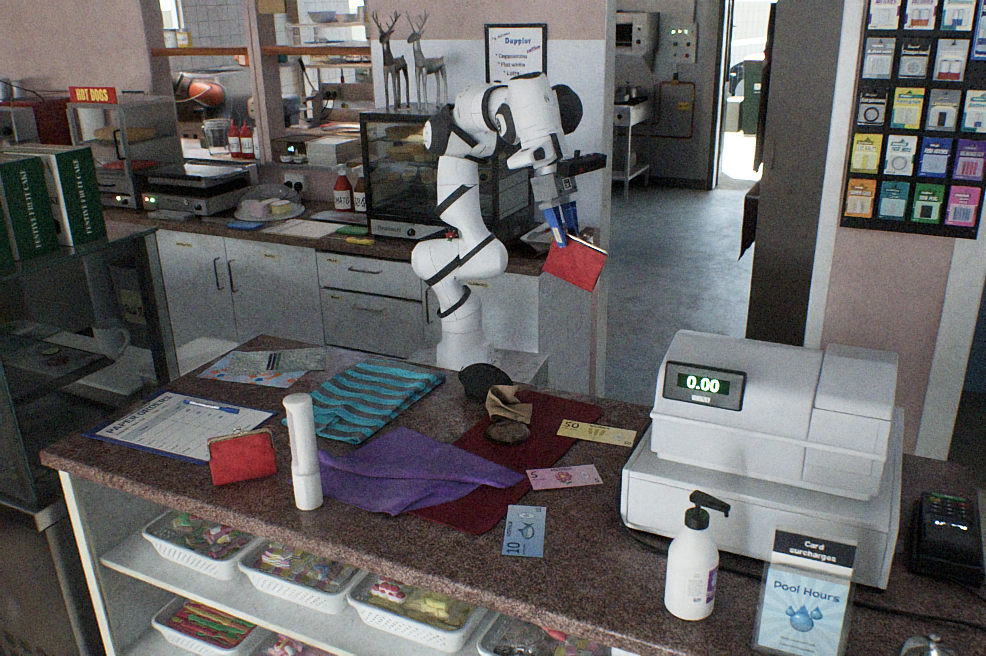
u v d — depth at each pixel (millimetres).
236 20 8795
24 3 4451
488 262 2168
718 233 6658
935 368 3016
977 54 2573
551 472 1535
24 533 1759
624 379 4163
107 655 1860
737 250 6207
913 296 2980
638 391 4034
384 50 3126
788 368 1269
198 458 1606
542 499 1459
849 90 2829
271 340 2176
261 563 1662
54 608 1816
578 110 1717
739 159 9627
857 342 3126
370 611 1522
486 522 1392
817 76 3787
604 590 1230
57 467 1639
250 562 1678
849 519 1189
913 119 2727
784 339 4283
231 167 3968
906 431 3158
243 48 3926
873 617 1158
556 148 1610
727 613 1176
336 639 1537
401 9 3481
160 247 3789
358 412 1763
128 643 1893
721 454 1288
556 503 1447
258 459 1531
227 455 1506
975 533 1230
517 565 1290
